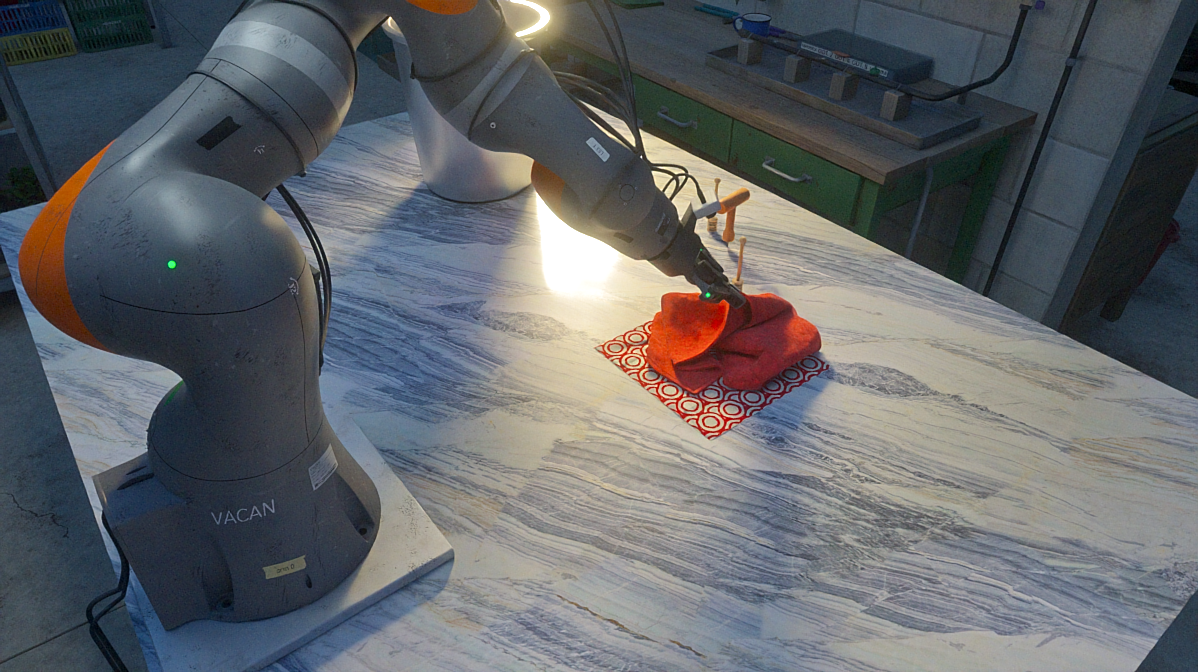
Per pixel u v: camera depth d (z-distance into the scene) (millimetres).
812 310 1308
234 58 722
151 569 776
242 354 662
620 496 983
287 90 732
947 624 844
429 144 1532
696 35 2463
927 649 821
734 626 840
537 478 1006
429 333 1250
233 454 730
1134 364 2517
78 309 634
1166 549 925
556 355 1208
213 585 820
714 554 914
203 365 658
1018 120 1928
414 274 1387
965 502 980
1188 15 1719
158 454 753
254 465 749
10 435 2224
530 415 1100
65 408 1104
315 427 806
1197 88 4548
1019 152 2044
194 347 644
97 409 1103
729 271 1403
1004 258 2182
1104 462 1036
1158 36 1708
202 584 804
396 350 1215
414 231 1508
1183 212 3339
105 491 764
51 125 3991
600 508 968
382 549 896
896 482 1006
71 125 3993
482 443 1056
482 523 948
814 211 2694
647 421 1092
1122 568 903
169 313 625
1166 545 930
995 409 1117
